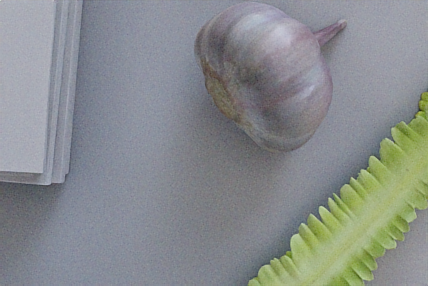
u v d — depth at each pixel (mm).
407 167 218
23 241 244
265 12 197
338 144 236
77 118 244
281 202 237
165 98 242
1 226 245
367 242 216
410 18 236
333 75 238
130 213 241
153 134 242
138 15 245
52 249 243
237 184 238
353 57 237
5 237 244
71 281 242
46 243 243
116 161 242
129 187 242
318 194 236
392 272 232
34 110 207
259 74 187
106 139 243
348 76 237
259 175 238
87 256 242
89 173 243
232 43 192
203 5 243
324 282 217
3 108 208
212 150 240
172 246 239
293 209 236
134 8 245
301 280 219
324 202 236
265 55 186
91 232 242
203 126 240
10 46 209
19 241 244
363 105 236
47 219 243
